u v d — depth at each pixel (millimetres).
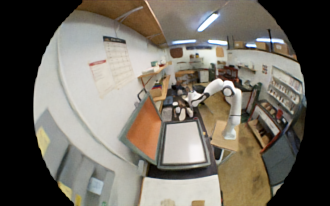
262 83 992
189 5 474
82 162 97
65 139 66
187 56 4290
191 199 197
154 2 374
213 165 507
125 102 522
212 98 2999
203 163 454
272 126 528
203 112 2414
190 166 465
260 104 910
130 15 272
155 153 550
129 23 389
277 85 454
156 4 430
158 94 901
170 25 1300
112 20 222
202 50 3919
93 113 250
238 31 956
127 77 553
